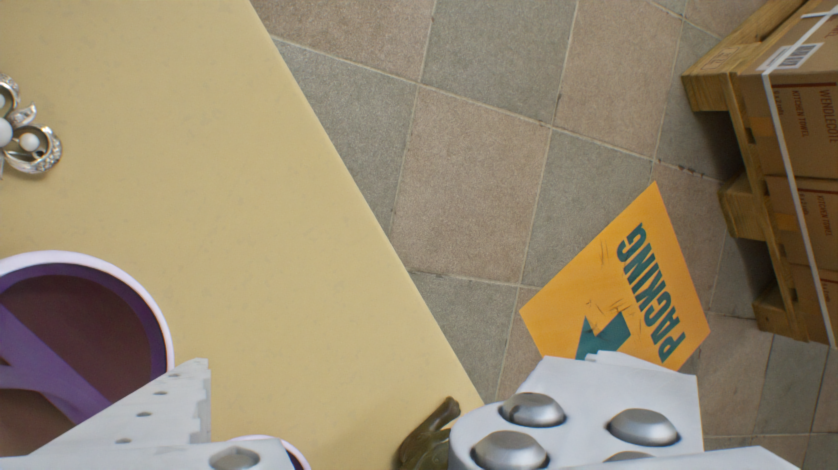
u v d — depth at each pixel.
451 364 0.287
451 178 1.353
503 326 1.475
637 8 1.564
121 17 0.204
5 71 0.190
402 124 1.278
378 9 1.222
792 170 1.595
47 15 0.193
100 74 0.203
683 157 1.718
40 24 0.193
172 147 0.216
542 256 1.508
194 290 0.226
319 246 0.248
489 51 1.361
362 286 0.259
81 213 0.205
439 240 1.357
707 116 1.747
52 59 0.196
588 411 0.068
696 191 1.763
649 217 1.678
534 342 1.530
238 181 0.229
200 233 0.224
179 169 0.218
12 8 0.189
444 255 1.368
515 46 1.394
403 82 1.268
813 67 1.434
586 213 1.563
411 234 1.321
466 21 1.323
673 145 1.692
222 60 0.221
